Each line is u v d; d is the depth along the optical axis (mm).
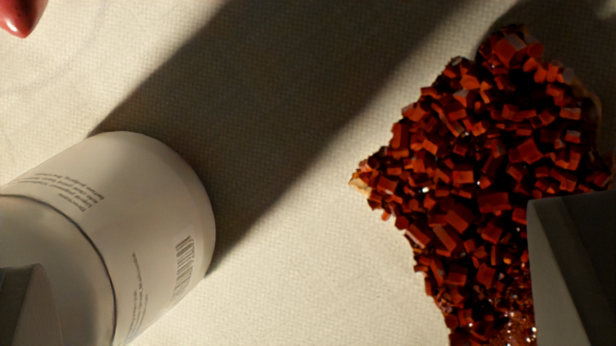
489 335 445
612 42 419
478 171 428
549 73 414
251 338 494
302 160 469
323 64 458
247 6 464
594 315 82
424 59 444
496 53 417
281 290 484
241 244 486
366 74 453
